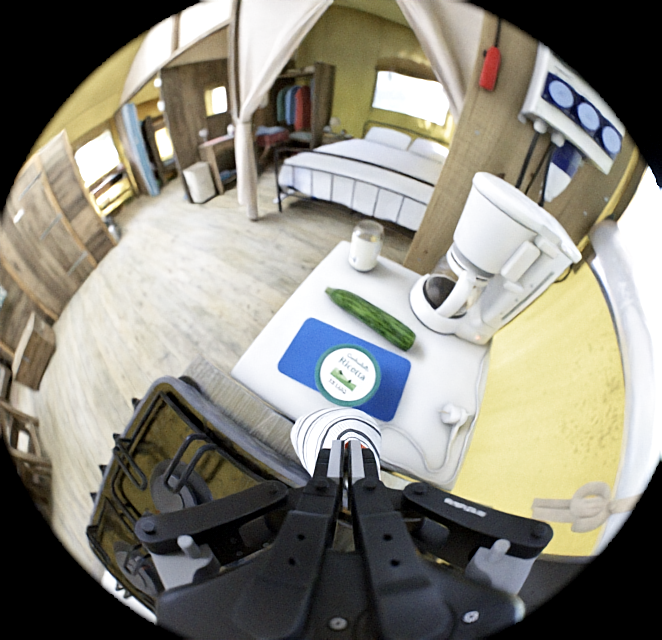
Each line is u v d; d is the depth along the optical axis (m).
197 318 1.328
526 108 0.112
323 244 1.778
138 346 1.163
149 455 0.174
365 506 0.053
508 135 0.197
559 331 0.326
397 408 0.343
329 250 1.742
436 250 0.520
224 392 0.296
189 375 0.301
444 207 0.414
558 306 0.353
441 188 0.381
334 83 1.841
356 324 0.422
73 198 0.774
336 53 1.308
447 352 0.404
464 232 0.270
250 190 1.507
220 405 0.285
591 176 0.116
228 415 0.279
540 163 0.199
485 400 0.539
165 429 0.198
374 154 1.803
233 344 1.259
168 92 0.758
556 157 0.138
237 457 0.198
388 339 0.384
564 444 0.183
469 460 0.441
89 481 0.508
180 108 1.060
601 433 0.110
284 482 0.188
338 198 1.655
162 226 1.916
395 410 0.339
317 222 1.950
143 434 0.186
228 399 0.291
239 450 0.199
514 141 0.198
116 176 1.885
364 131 2.374
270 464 0.195
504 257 0.240
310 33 0.961
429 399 0.353
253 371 0.358
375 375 0.307
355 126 2.443
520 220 0.178
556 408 0.250
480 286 0.319
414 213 1.423
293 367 0.366
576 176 0.148
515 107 0.137
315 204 2.139
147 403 0.206
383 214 1.579
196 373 0.305
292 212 2.028
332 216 2.024
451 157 0.310
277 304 1.432
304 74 1.523
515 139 0.194
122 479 0.140
